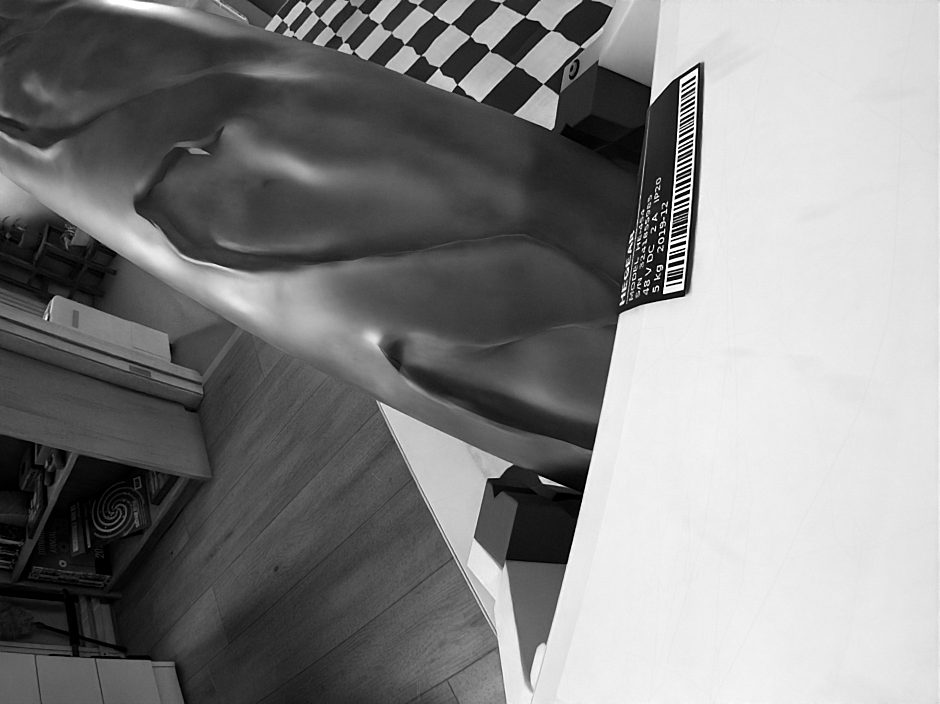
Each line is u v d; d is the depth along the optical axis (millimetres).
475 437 86
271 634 1283
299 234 83
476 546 89
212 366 1795
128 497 1690
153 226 90
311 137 82
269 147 83
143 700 1304
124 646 1738
